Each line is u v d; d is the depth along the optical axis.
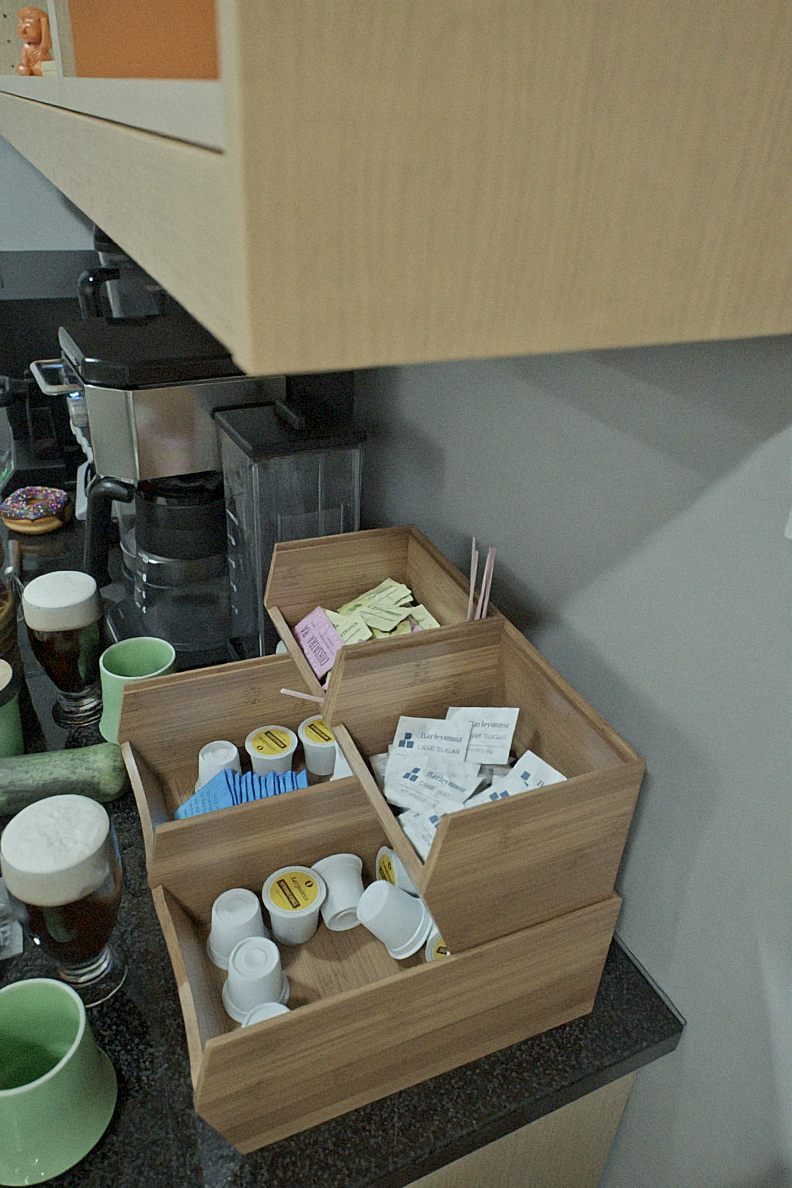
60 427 1.583
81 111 0.539
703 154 0.304
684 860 0.616
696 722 0.578
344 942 0.687
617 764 0.540
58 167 0.677
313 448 0.773
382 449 0.982
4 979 0.651
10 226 1.901
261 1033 0.494
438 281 0.283
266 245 0.254
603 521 0.632
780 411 0.471
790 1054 0.553
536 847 0.523
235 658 0.933
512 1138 0.658
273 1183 0.538
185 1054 0.608
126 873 0.744
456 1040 0.590
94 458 0.821
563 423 0.655
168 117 0.333
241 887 0.689
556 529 0.690
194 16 0.515
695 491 0.541
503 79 0.260
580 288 0.309
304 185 0.250
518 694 0.648
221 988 0.646
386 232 0.267
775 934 0.546
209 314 0.313
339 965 0.668
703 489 0.534
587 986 0.628
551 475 0.682
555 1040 0.631
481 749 0.618
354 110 0.246
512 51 0.257
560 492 0.675
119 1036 0.617
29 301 1.460
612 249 0.306
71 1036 0.581
